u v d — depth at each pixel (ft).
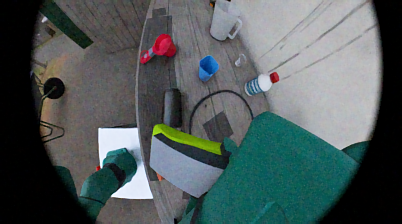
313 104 0.589
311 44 0.586
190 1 1.990
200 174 0.207
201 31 1.563
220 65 1.340
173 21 1.521
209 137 0.883
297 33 0.729
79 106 1.710
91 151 1.298
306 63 0.674
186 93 1.045
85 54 2.687
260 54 1.411
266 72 1.331
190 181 0.202
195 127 0.901
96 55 2.973
